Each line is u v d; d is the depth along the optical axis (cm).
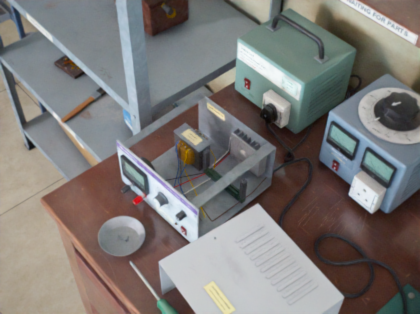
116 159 129.8
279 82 127.4
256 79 133.3
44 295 205.1
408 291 109.7
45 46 212.5
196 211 105.6
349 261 113.0
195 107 140.1
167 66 149.2
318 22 144.2
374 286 110.6
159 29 154.9
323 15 141.7
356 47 138.7
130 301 108.3
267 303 95.6
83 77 202.3
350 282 111.1
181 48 153.7
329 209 121.6
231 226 105.0
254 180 124.9
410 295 108.9
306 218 120.2
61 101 194.8
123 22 119.5
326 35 131.4
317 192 124.4
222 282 98.0
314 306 95.4
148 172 112.3
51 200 122.6
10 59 207.9
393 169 109.6
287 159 127.1
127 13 116.4
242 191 117.9
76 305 202.8
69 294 205.4
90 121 189.2
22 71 204.0
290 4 148.7
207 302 95.7
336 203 122.6
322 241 116.7
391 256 114.7
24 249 216.8
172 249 115.4
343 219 120.1
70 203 122.2
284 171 127.9
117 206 121.8
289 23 127.5
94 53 152.2
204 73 147.7
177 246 115.8
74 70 202.4
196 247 102.2
